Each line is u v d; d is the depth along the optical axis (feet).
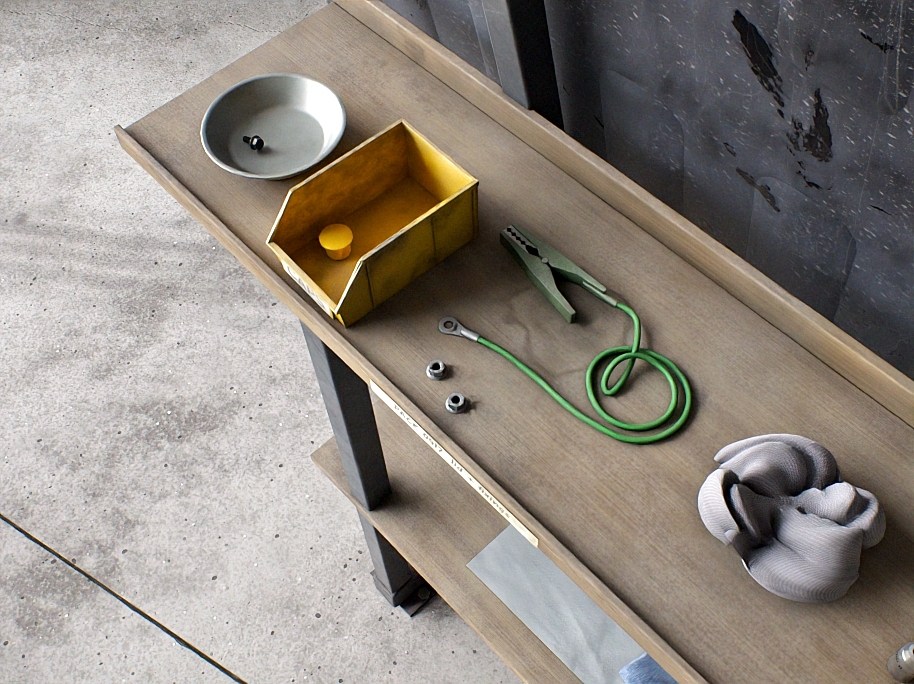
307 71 3.502
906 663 2.259
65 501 5.742
